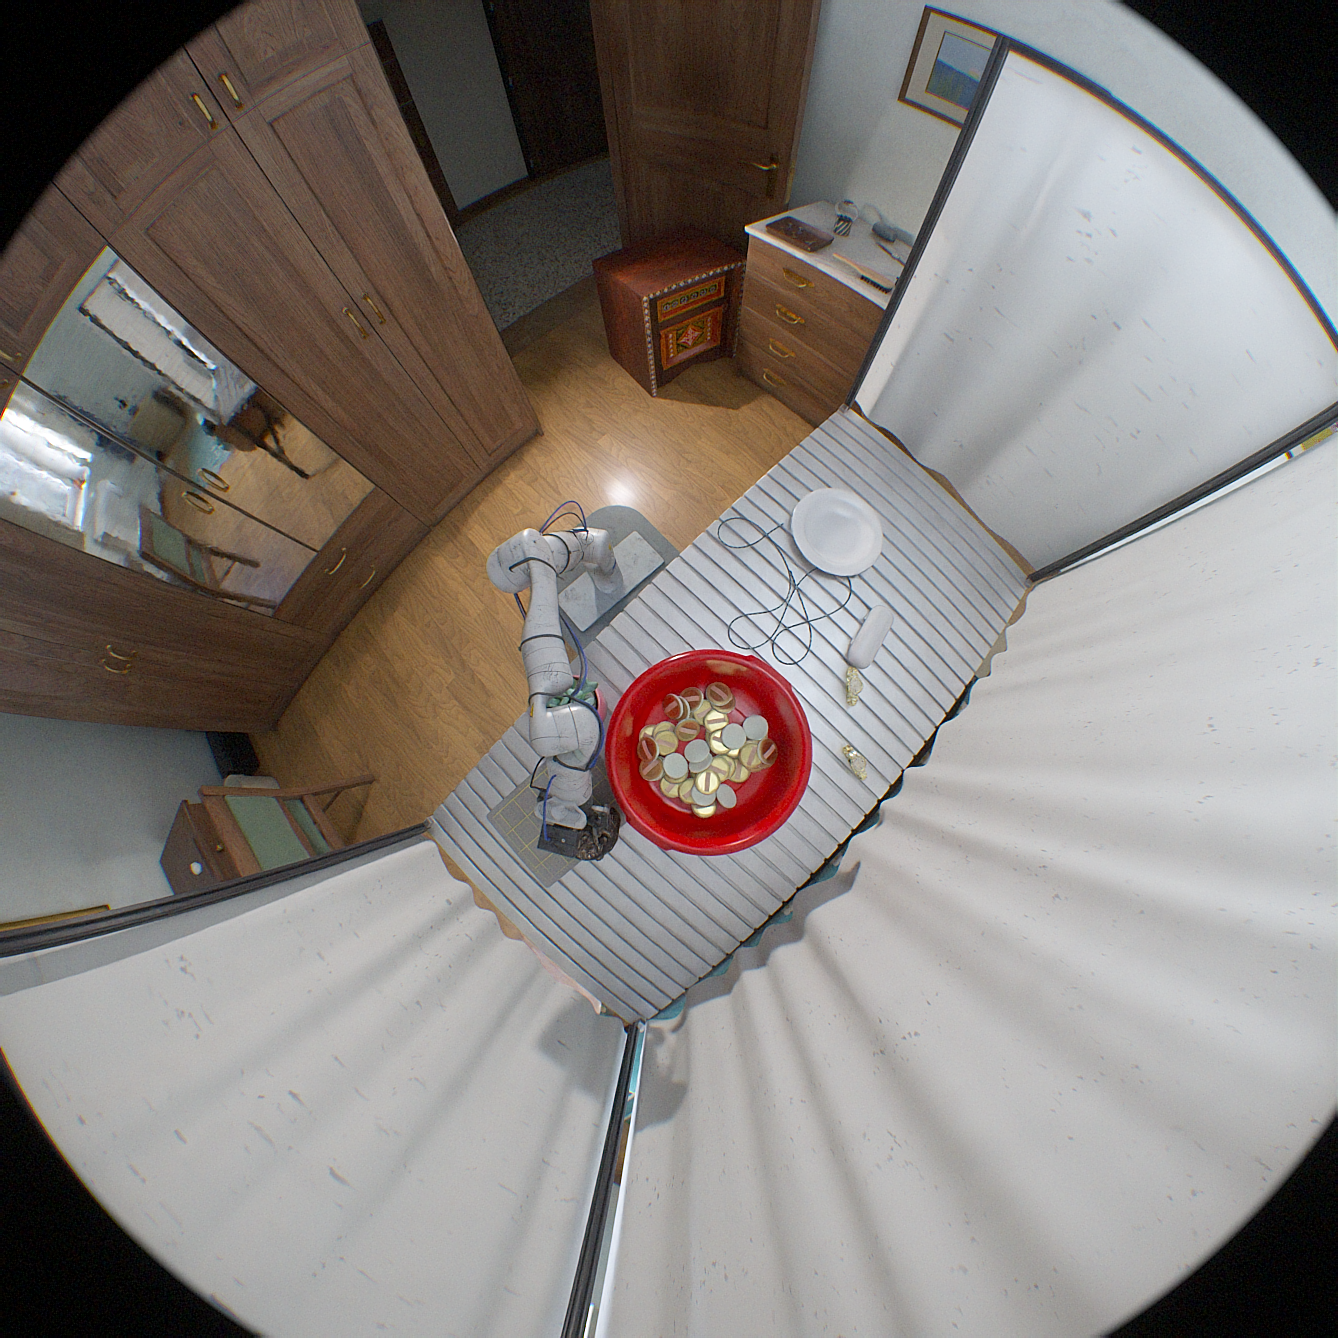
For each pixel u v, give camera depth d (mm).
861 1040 440
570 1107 544
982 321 600
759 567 1023
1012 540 1013
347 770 1665
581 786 723
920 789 860
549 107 1653
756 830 823
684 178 1171
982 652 988
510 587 743
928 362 796
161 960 202
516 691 1705
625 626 1008
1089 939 283
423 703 1703
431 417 1290
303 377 791
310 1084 257
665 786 939
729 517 1041
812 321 1278
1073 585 813
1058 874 380
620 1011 881
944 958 454
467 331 1113
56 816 444
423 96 1004
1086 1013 215
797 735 854
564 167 2350
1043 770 559
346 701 1708
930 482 1053
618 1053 768
